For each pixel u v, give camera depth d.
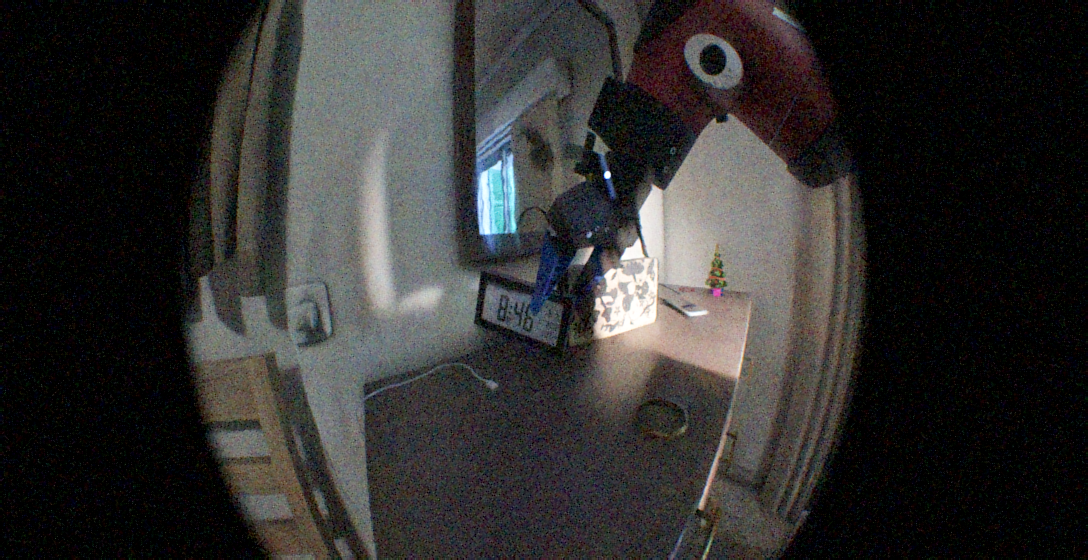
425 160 0.430
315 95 0.289
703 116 0.148
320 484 0.310
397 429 0.265
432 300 0.456
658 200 1.078
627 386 0.332
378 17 0.331
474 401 0.332
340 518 0.326
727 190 0.838
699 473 0.167
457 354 0.494
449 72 0.439
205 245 0.158
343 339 0.354
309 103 0.284
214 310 0.203
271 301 0.272
